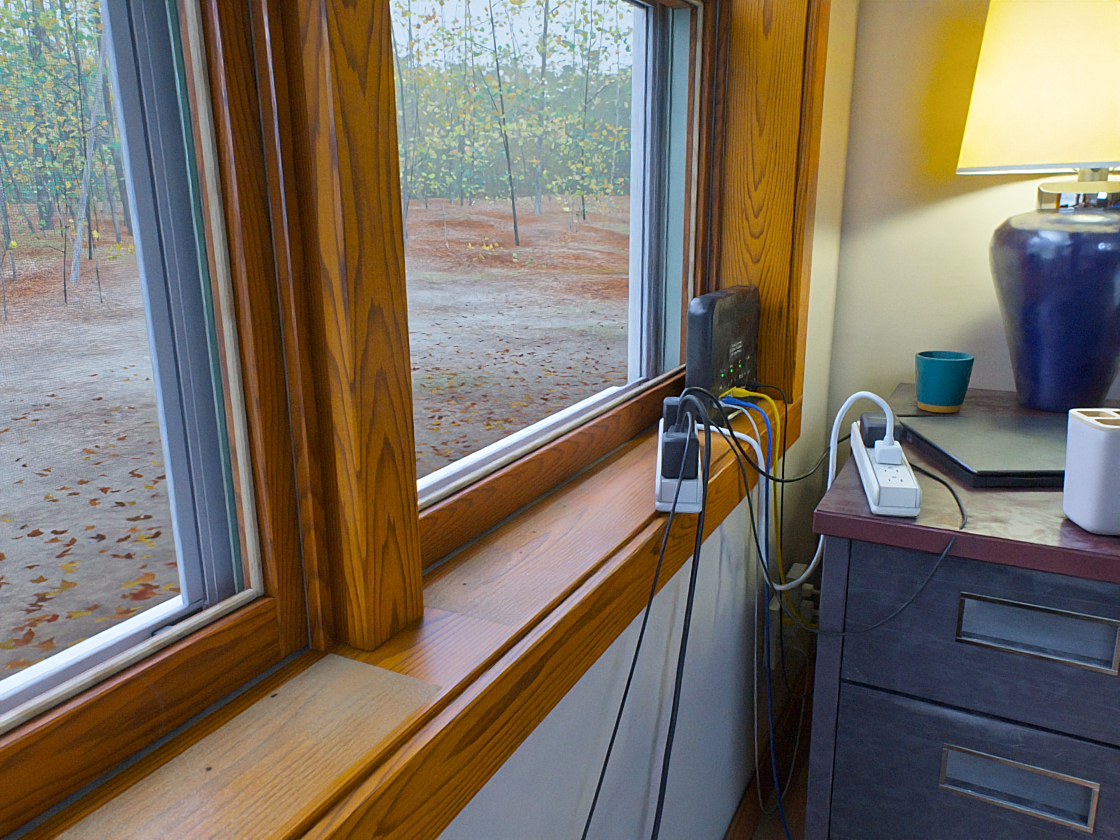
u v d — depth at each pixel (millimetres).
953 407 1412
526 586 772
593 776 879
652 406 1287
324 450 642
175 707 570
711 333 1224
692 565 994
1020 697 959
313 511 639
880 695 1033
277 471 625
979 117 1342
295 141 587
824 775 1089
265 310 599
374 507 647
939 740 1012
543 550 849
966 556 935
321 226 589
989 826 1009
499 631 694
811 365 1635
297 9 561
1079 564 886
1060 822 970
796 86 1320
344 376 611
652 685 1014
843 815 1092
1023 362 1422
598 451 1129
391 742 557
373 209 609
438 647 671
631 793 989
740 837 1454
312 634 667
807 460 1706
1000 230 1395
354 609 660
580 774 848
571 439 1053
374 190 608
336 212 580
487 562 823
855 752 1065
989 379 1680
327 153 572
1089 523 916
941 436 1210
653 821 1073
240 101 562
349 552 649
